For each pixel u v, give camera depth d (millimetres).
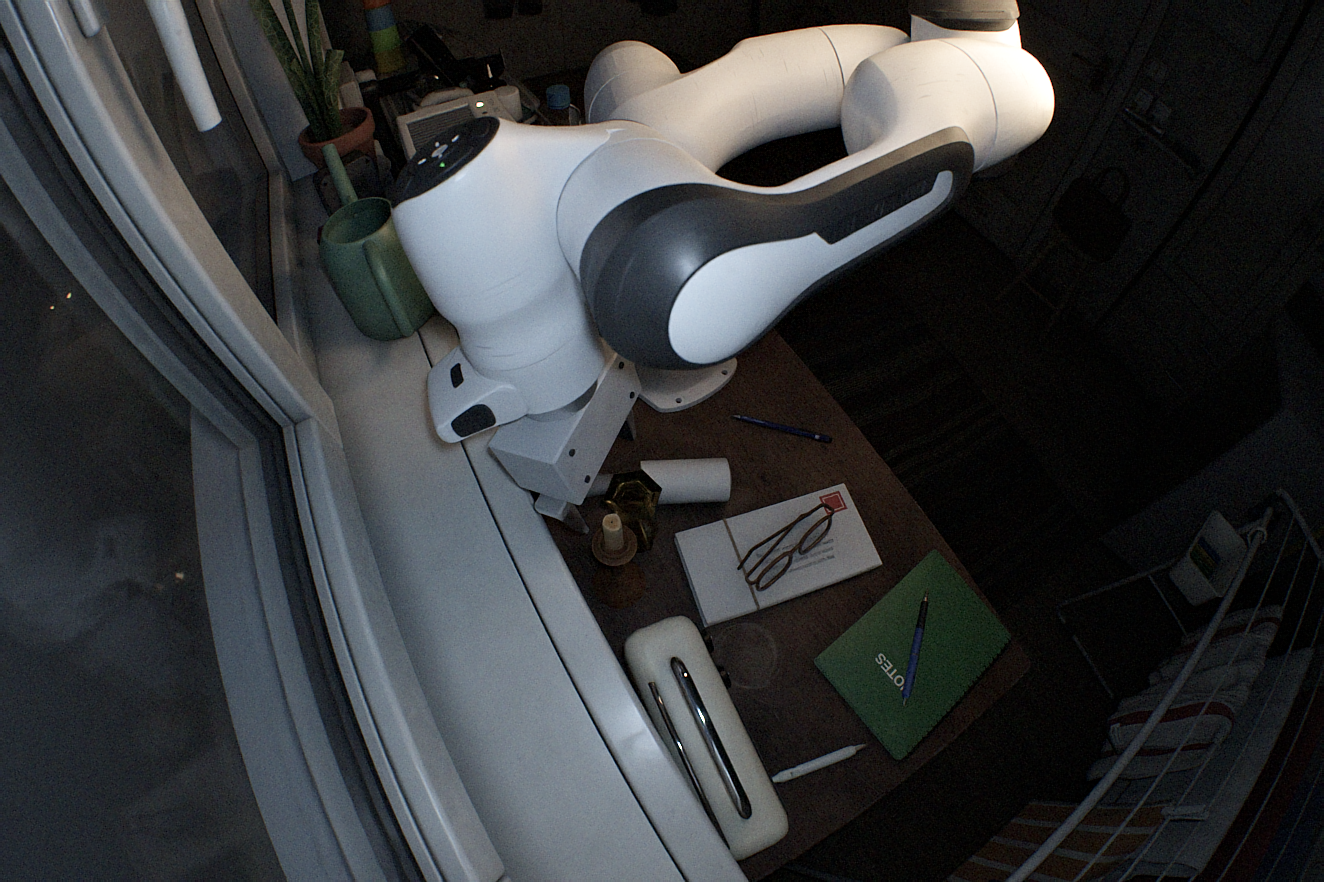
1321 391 836
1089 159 1624
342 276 485
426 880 241
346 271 478
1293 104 777
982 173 444
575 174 277
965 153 273
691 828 350
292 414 386
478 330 308
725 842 363
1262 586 1401
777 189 247
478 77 1102
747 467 685
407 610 428
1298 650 486
